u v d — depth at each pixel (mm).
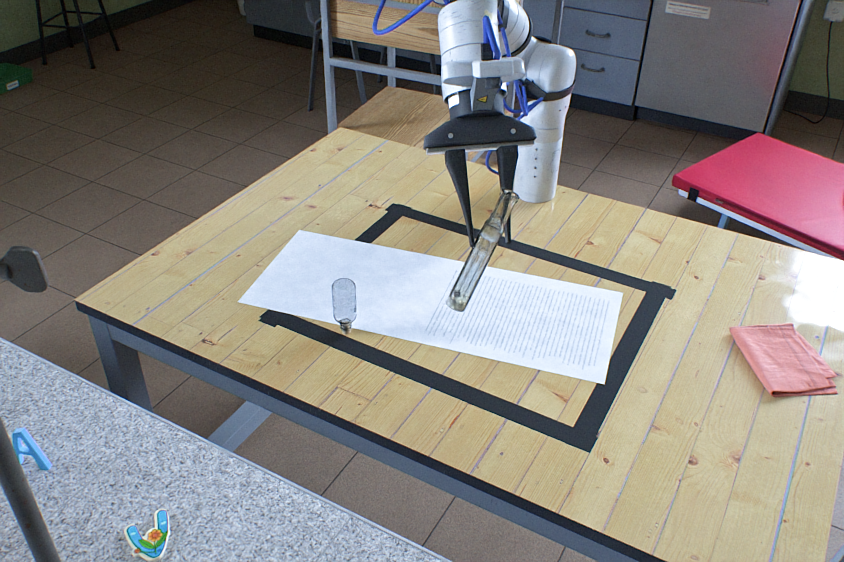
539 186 1686
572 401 1218
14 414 1043
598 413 1198
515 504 1083
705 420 1189
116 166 3470
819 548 1008
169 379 2375
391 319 1377
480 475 1099
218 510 921
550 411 1201
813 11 3772
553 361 1292
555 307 1409
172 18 5126
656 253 1555
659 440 1155
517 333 1349
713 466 1116
